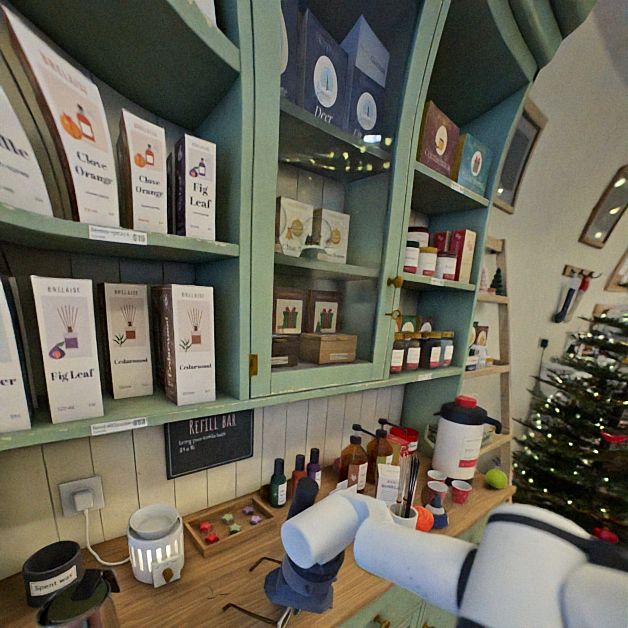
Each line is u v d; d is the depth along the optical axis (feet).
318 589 1.651
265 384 2.262
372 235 2.964
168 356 2.021
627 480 5.544
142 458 2.598
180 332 1.904
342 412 3.922
